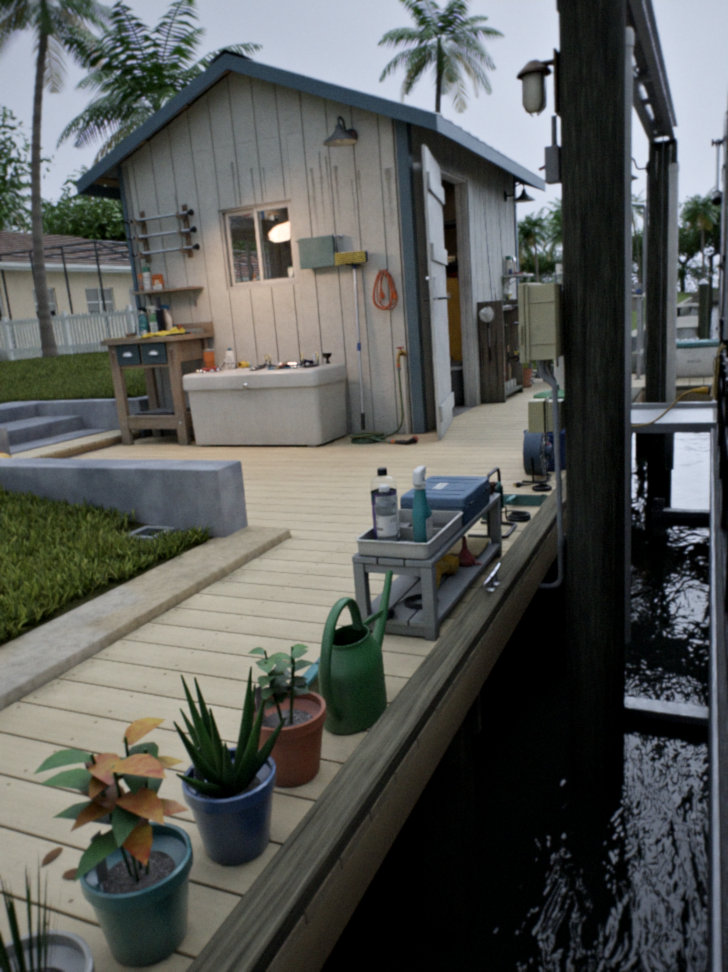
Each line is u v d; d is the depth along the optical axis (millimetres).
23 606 2473
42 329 19535
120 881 1180
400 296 5699
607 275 2601
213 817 1321
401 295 5694
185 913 1198
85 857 1100
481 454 4893
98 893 1112
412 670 2048
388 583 2046
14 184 35685
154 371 6679
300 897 1227
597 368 2673
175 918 1167
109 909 1109
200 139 6064
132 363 6194
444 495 2517
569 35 2478
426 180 5051
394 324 5771
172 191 6279
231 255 6249
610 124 2496
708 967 1144
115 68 15496
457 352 7488
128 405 6809
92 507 3474
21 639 2364
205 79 5709
